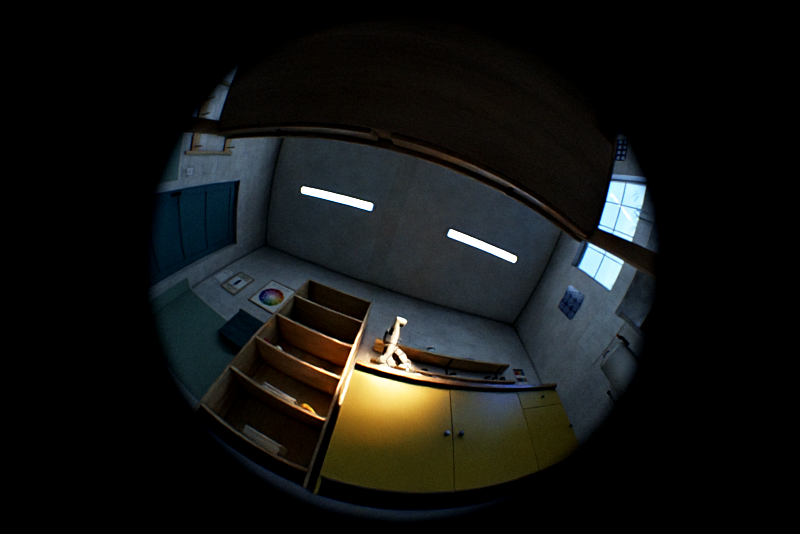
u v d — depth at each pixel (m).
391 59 0.359
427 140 0.478
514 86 0.352
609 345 1.050
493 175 0.516
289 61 0.339
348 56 0.352
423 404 0.939
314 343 1.495
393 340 1.363
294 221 2.827
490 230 2.631
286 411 0.881
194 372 0.706
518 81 0.339
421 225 2.707
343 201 2.590
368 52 0.345
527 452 0.592
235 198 1.905
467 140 0.465
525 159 0.458
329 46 0.324
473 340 2.539
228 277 1.894
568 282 2.094
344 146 2.338
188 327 0.973
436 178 2.438
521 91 0.355
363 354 1.826
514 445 0.661
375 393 0.936
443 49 0.325
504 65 0.319
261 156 2.021
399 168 2.428
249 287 1.959
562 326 1.954
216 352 1.011
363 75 0.391
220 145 1.185
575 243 2.083
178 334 0.829
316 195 2.588
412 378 1.083
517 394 1.090
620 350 0.729
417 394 1.002
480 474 0.498
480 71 0.350
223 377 0.691
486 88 0.377
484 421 0.856
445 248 2.801
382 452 0.597
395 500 0.378
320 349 1.517
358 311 2.157
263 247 2.930
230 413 0.663
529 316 2.816
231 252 2.111
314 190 2.557
